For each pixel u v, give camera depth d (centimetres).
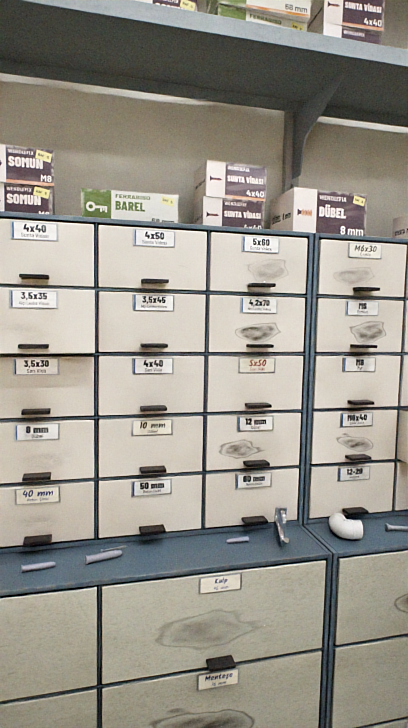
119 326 82.2
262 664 82.0
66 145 97.9
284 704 83.9
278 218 99.6
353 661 86.6
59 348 77.2
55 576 74.5
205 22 76.8
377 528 93.9
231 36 78.1
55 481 82.1
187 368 85.8
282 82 97.9
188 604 77.6
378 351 95.1
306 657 84.1
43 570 76.1
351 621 85.7
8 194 82.4
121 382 83.2
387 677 88.8
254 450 90.5
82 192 84.7
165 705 78.3
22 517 81.1
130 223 81.1
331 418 93.9
